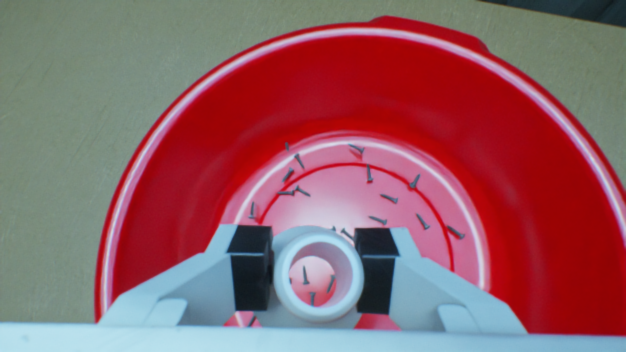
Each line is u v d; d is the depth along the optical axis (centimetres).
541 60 41.1
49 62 48.6
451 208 37.4
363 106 37.0
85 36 49.3
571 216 26.0
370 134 40.1
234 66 28.8
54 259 40.6
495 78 26.6
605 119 38.5
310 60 30.8
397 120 37.7
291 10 46.8
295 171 40.4
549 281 28.1
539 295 29.0
